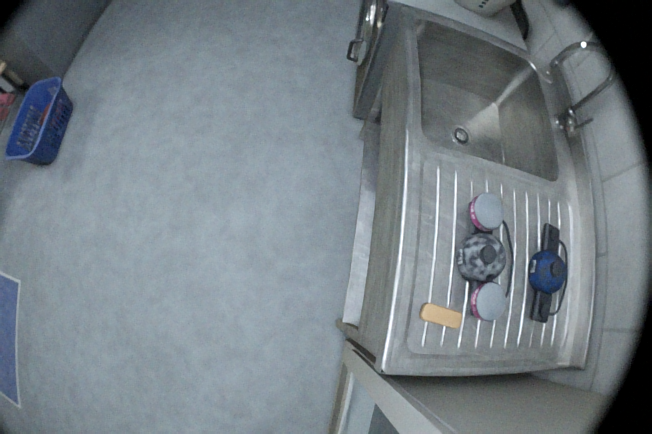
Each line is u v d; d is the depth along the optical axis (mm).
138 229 1544
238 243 1536
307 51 1743
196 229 1546
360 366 954
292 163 1608
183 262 1517
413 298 619
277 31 1774
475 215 589
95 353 1422
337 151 1622
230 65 1721
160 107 1670
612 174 514
